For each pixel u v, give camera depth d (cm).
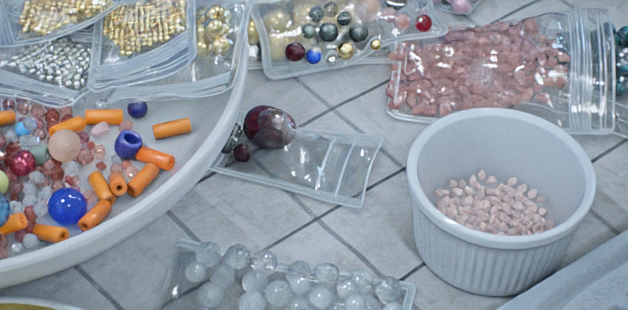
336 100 70.3
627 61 70.7
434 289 62.9
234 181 66.6
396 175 67.3
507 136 64.9
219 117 59.9
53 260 54.6
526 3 75.8
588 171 62.3
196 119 61.7
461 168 65.4
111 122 61.1
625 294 59.1
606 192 67.2
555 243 60.9
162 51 62.2
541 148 64.5
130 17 64.2
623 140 69.4
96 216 57.0
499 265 60.9
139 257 63.3
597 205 66.6
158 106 62.3
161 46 62.4
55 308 56.5
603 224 65.8
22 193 58.7
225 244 64.1
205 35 63.0
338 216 65.4
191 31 63.5
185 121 60.8
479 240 59.7
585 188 61.8
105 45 64.7
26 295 56.6
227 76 60.9
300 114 69.6
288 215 65.3
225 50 61.9
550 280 61.1
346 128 69.1
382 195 66.4
